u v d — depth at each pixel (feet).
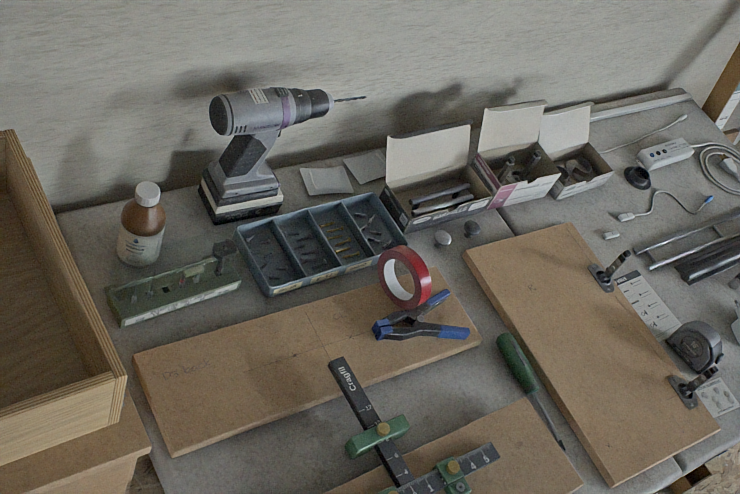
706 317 5.086
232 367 3.754
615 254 5.160
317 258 4.353
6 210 3.351
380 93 4.726
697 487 7.359
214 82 3.952
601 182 5.487
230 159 4.057
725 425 4.605
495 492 3.739
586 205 5.352
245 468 3.556
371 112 4.838
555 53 5.358
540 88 5.641
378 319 4.183
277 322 3.976
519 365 4.269
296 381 3.818
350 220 4.513
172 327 3.847
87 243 3.967
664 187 5.744
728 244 5.578
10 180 3.308
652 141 6.031
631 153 5.857
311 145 4.803
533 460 3.907
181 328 3.859
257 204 4.321
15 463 2.819
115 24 3.372
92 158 3.954
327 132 4.777
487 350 4.373
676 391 4.542
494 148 5.035
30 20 3.153
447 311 4.361
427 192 4.938
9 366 2.972
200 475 3.474
